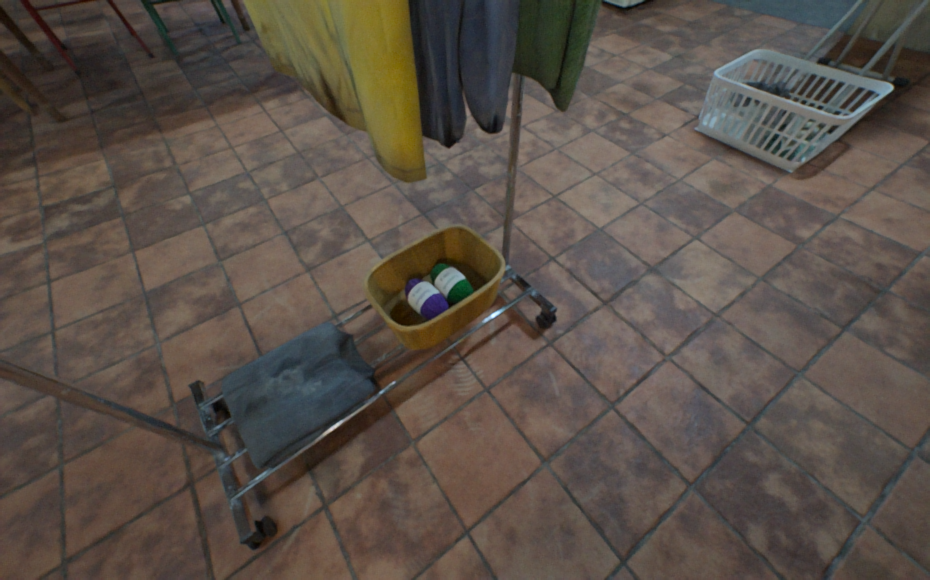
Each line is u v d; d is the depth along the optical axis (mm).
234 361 1133
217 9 2717
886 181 1527
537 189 1573
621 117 1898
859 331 1136
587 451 952
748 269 1288
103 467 968
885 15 2182
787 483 901
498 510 880
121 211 1564
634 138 1778
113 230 1492
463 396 1048
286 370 937
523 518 869
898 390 1029
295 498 908
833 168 1591
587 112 1930
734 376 1060
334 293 1276
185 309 1254
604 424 991
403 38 336
